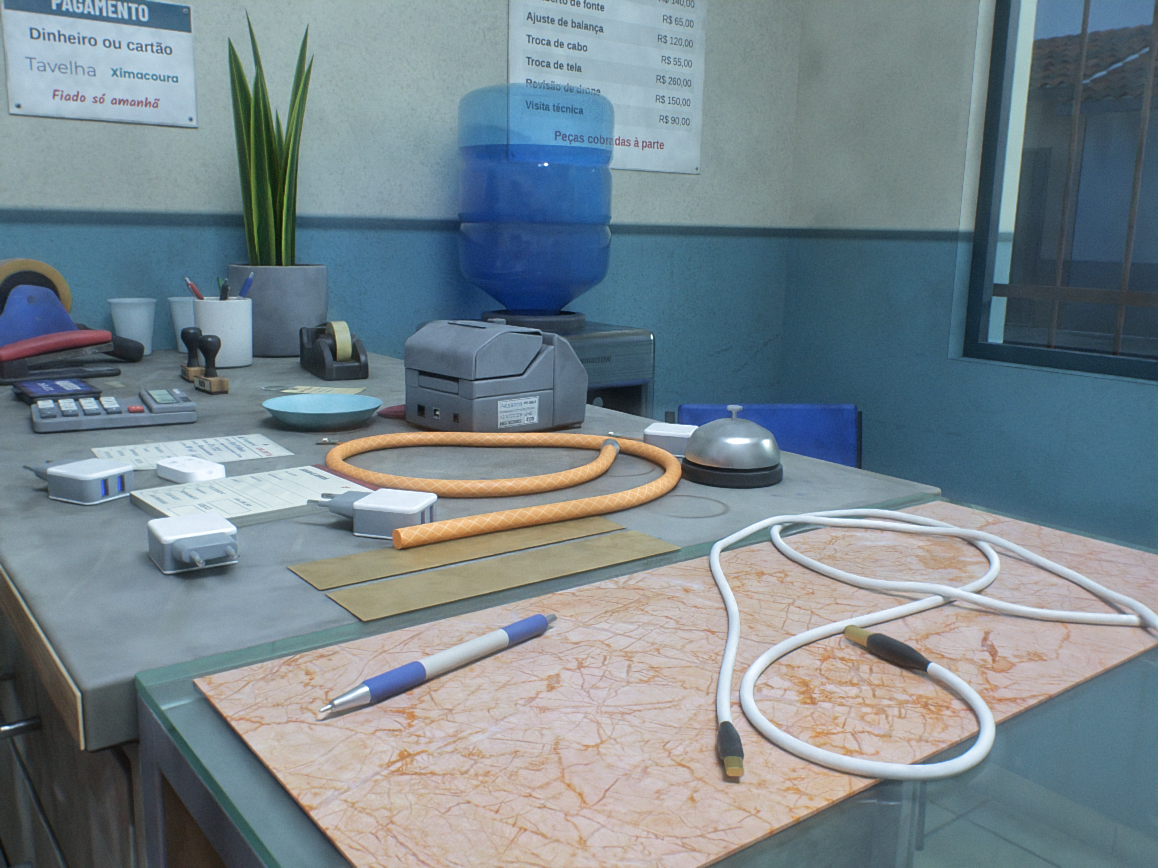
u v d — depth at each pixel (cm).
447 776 37.3
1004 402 203.4
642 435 101.3
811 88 233.4
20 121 144.3
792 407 218.5
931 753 39.8
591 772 37.8
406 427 102.8
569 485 79.9
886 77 217.5
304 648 50.7
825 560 62.9
